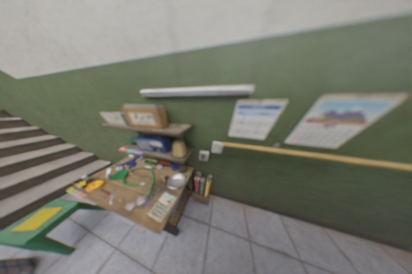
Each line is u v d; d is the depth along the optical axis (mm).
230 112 450
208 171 841
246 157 601
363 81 277
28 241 533
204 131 569
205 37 316
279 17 251
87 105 753
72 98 753
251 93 377
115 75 507
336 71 280
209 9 277
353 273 626
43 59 586
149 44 374
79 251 702
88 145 1353
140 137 583
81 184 606
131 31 365
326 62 275
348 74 277
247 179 745
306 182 585
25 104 1097
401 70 247
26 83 812
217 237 788
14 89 945
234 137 533
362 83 280
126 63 449
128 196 583
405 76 251
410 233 598
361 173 449
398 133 325
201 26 303
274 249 726
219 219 912
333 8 223
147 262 658
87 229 826
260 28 271
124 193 603
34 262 651
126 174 736
